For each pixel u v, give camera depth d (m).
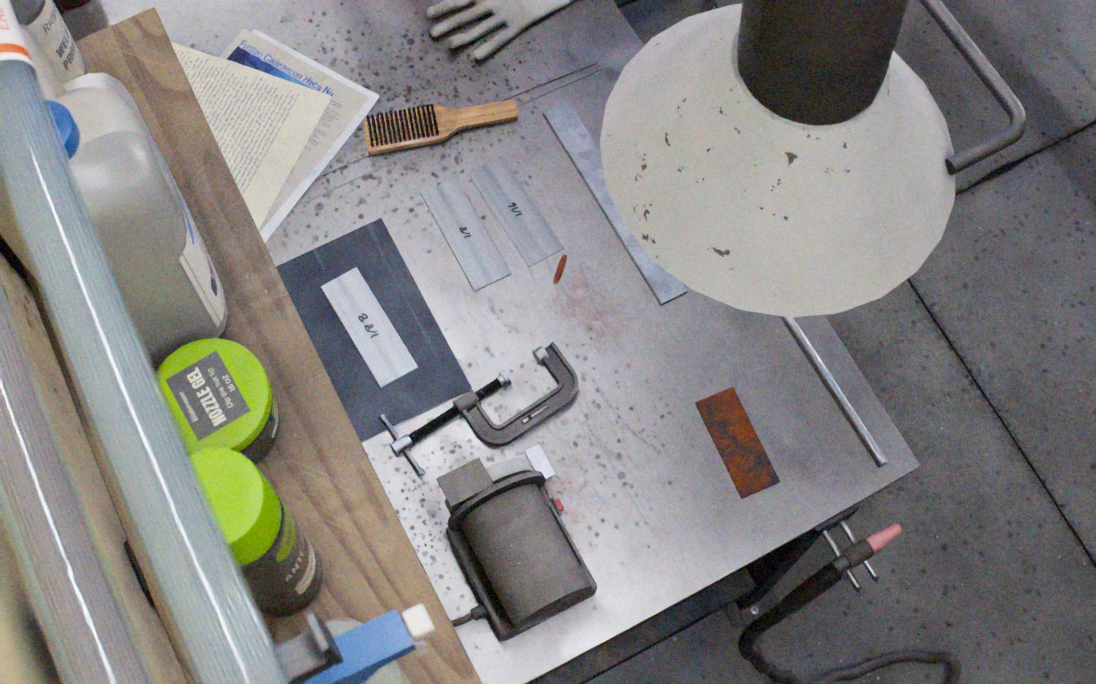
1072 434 2.427
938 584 2.310
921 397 2.458
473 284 1.559
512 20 1.707
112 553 1.092
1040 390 2.464
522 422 1.482
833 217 0.876
